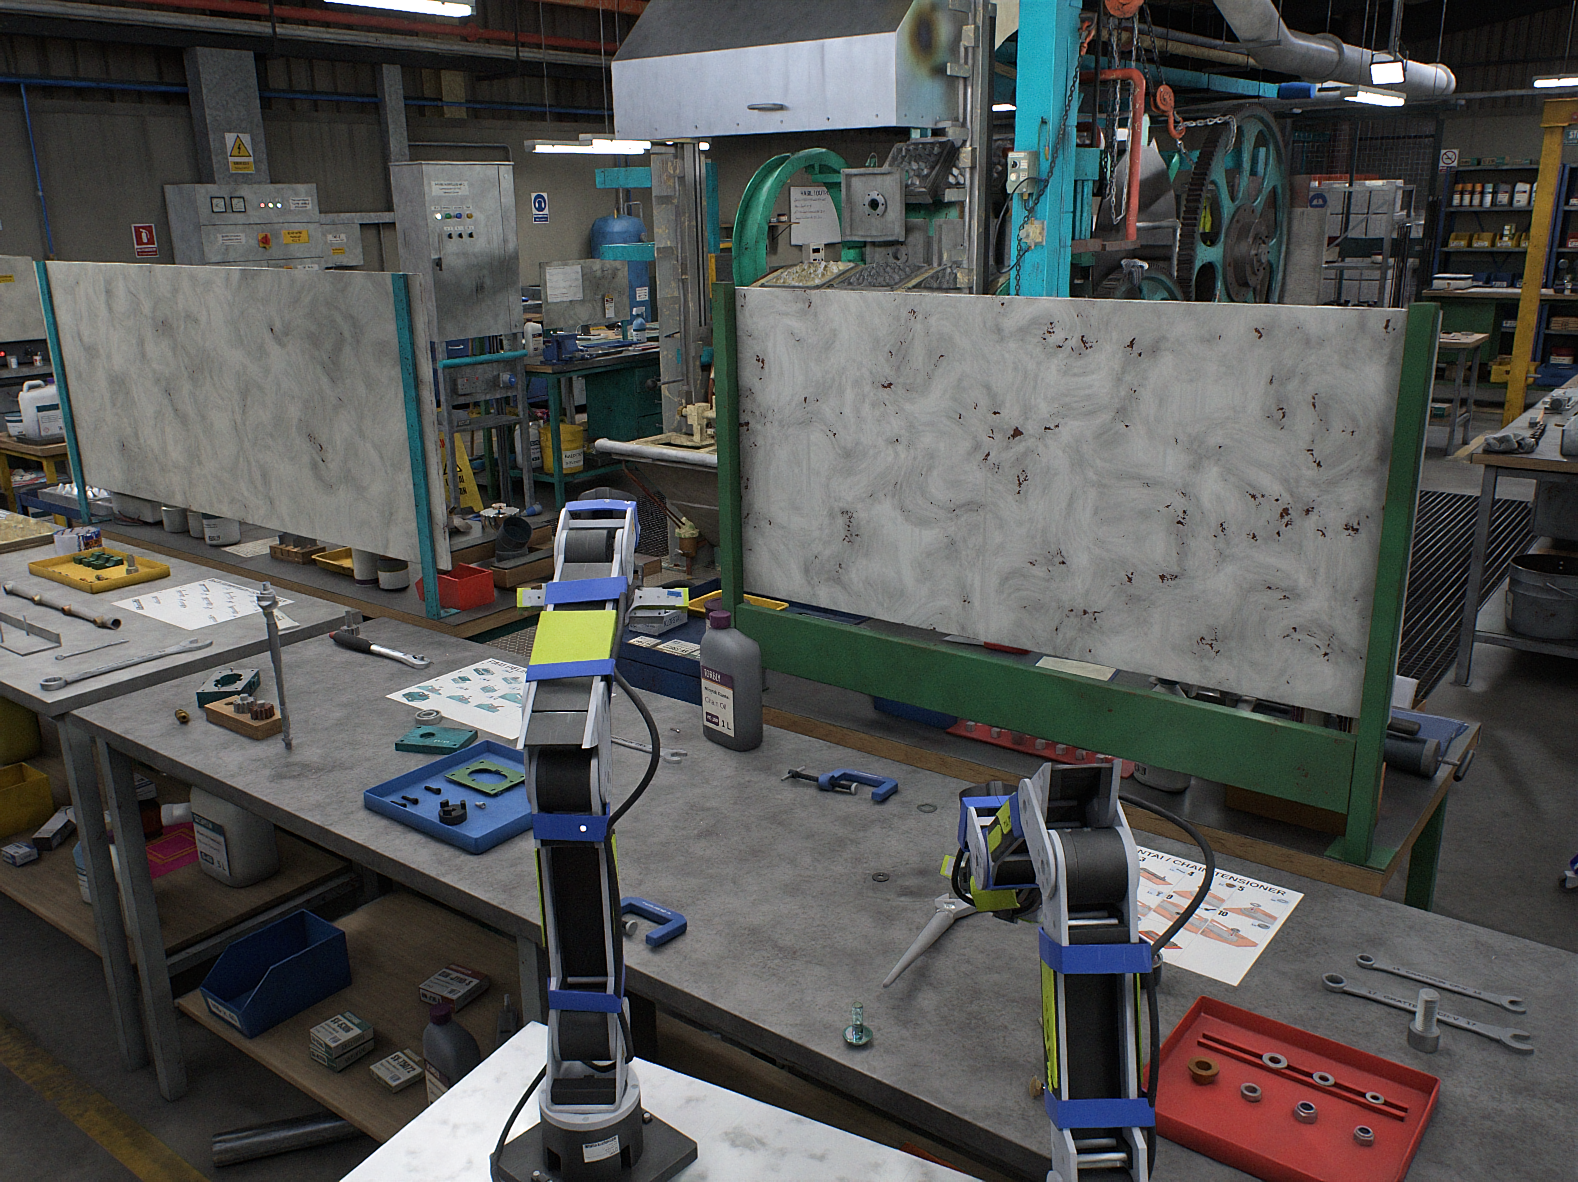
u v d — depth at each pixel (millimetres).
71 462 3888
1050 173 4838
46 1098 2713
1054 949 980
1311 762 1816
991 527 2070
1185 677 1931
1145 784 2066
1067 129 4885
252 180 8950
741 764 2168
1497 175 12128
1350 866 1814
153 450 3570
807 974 1580
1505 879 3456
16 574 3382
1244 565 1835
